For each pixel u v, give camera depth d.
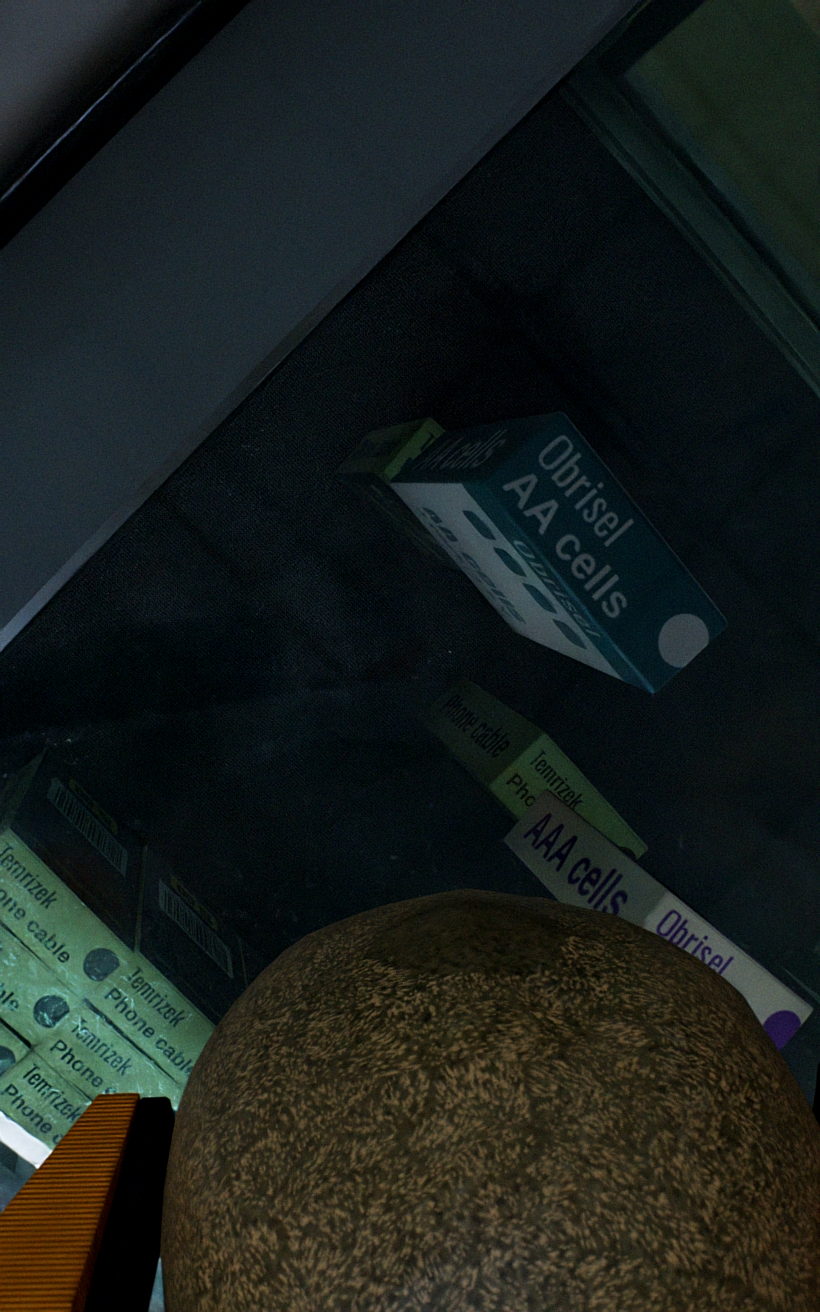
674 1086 0.052
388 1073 0.054
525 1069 0.053
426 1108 0.052
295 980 0.066
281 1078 0.056
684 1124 0.051
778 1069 0.059
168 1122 0.069
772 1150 0.052
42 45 0.074
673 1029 0.056
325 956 0.067
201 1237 0.054
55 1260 0.058
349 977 0.063
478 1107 0.051
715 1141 0.050
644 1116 0.050
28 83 0.075
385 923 0.069
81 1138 0.067
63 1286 0.056
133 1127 0.068
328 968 0.065
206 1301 0.052
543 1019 0.056
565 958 0.061
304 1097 0.055
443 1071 0.053
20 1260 0.058
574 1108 0.051
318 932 0.072
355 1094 0.053
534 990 0.058
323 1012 0.060
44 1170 0.064
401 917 0.069
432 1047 0.055
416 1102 0.052
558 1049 0.054
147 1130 0.068
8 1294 0.056
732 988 0.065
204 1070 0.063
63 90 0.076
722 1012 0.059
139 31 0.077
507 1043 0.054
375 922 0.070
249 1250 0.051
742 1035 0.058
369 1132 0.051
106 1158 0.065
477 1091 0.052
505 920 0.064
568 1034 0.055
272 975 0.068
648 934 0.067
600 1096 0.051
